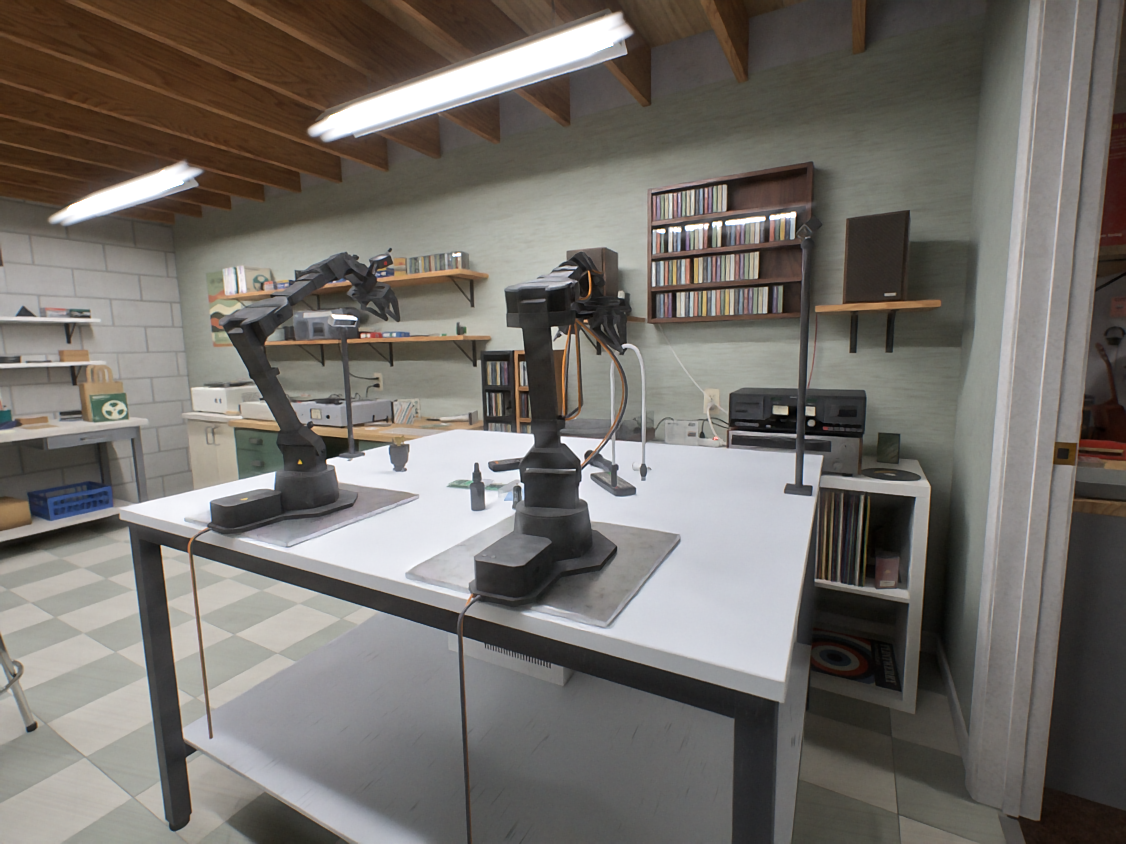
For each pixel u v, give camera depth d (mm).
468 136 2802
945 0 1793
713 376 2321
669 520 1083
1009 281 1254
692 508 1159
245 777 1223
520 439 2053
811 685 1852
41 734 1694
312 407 2835
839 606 2181
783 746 1277
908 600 1678
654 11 2035
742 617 697
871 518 2085
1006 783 1335
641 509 1159
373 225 3214
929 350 1929
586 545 877
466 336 2700
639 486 1345
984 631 1343
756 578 811
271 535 1011
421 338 2812
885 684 1781
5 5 1705
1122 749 1335
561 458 854
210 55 1873
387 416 2806
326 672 1606
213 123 2638
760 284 2131
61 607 2543
